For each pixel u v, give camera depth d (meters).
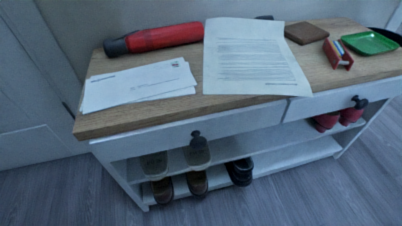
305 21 0.554
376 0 0.630
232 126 0.410
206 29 0.517
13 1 0.391
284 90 0.377
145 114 0.345
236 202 0.707
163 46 0.481
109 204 0.709
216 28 0.508
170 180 0.638
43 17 0.436
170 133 0.376
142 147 0.387
